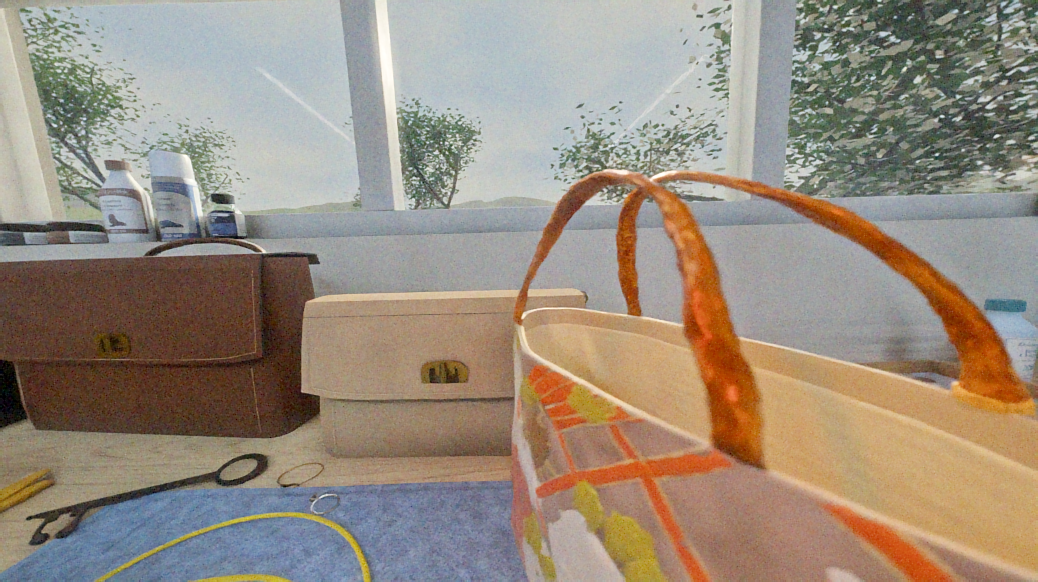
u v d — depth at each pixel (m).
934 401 0.101
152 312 0.339
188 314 0.334
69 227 0.508
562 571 0.136
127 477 0.296
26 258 0.503
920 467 0.105
